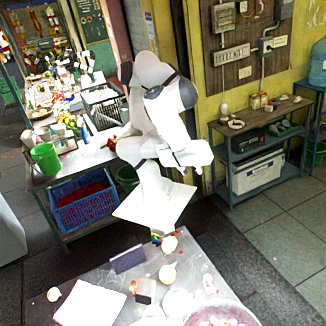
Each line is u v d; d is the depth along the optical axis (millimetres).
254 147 2353
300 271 1975
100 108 2570
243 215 2493
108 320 1002
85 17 6158
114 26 2811
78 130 2774
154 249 1256
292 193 2626
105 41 6569
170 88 897
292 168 2810
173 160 954
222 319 941
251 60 2240
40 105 3575
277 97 2532
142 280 1053
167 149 939
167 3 1783
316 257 2044
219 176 2717
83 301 1090
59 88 4173
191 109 2219
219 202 2676
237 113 2396
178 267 1160
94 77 4151
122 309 1050
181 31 1900
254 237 2279
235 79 2258
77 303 1085
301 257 2064
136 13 2498
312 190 2616
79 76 7116
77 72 7014
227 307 931
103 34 6468
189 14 1874
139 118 1259
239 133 2363
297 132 2469
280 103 2421
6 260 2432
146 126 1252
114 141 2328
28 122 3031
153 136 1242
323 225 2269
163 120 829
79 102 3220
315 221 2315
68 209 2409
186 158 917
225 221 2464
